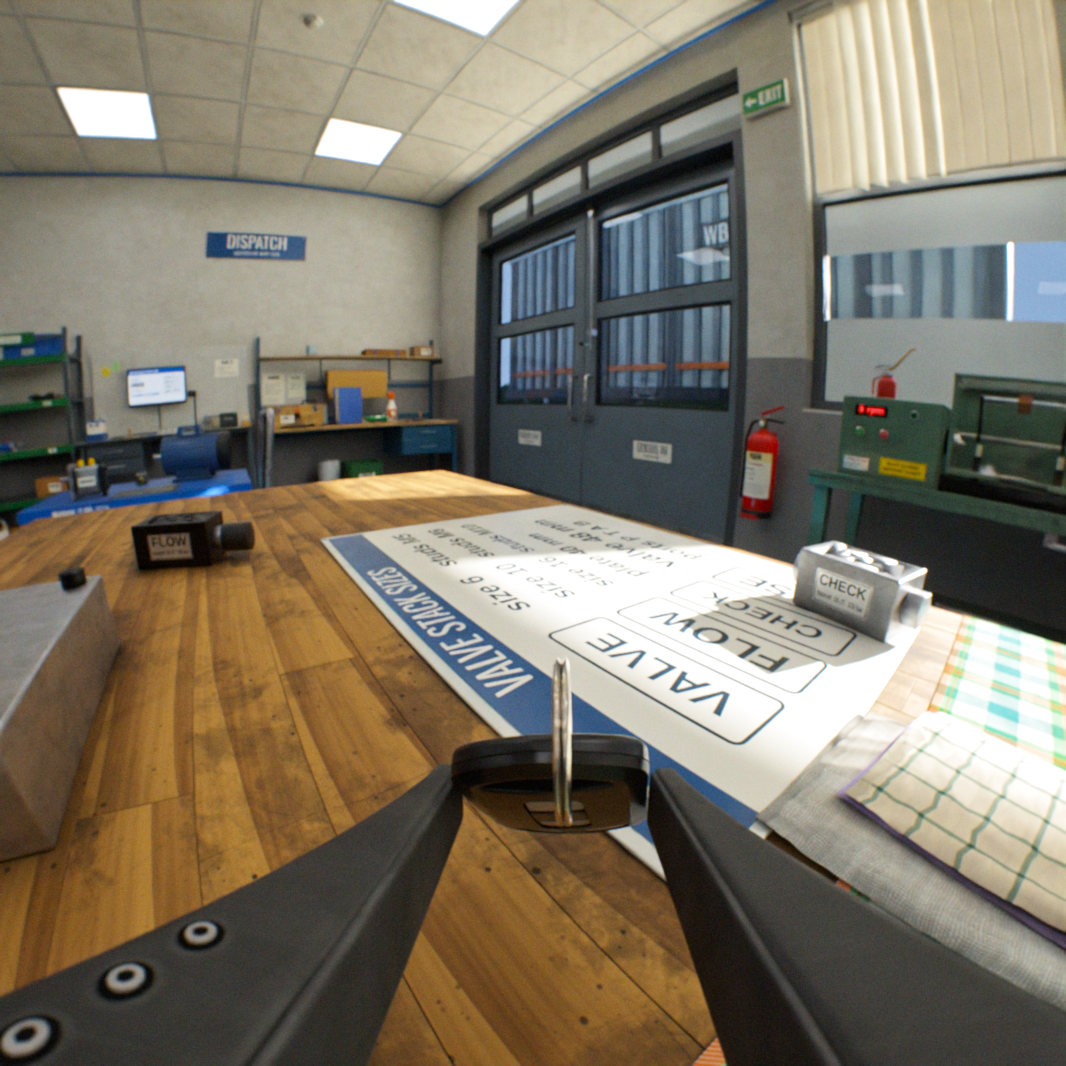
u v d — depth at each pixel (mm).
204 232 3016
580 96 2351
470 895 106
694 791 71
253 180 3060
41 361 2250
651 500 2840
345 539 436
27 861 82
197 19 1329
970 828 96
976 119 984
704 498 2519
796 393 1860
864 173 1401
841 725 167
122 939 72
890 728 157
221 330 3346
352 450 4330
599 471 3178
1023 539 1170
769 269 1827
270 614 272
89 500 1193
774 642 244
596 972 84
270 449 1494
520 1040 68
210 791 129
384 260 4028
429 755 163
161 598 281
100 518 520
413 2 1502
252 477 3328
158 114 1945
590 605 299
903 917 81
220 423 3173
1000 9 763
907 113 1163
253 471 3323
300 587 319
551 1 1534
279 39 1608
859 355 1685
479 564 374
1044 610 1118
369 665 224
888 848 102
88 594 177
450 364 4445
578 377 3203
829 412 1747
